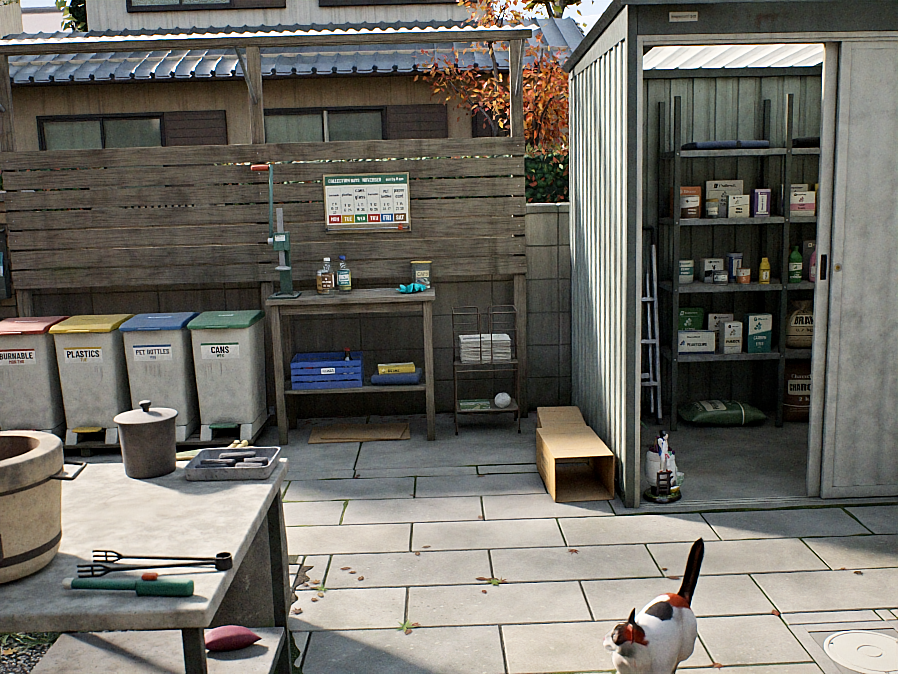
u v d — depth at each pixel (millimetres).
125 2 13949
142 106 12489
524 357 5259
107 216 5053
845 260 3656
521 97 5006
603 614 2880
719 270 4917
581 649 2666
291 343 5136
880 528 3503
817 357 3750
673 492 3882
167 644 2291
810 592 2983
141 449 2186
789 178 4727
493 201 5085
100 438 4862
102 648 2277
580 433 4223
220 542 1793
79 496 2088
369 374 5462
